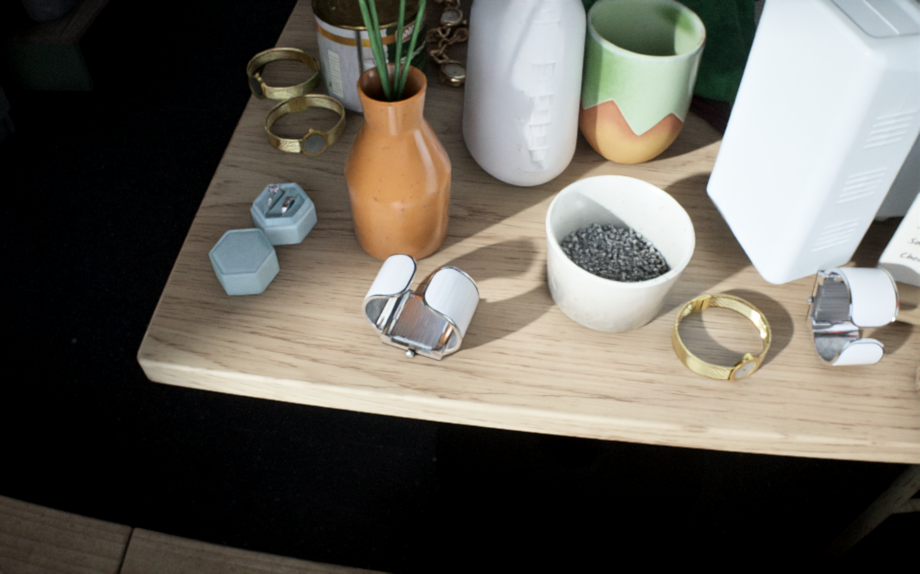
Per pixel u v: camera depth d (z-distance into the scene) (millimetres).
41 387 1305
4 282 1450
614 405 456
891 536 1125
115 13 2029
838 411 450
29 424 1259
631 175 572
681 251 470
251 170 577
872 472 1197
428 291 448
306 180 570
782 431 443
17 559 673
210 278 515
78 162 1657
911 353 474
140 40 1940
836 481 1191
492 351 480
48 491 1184
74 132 1721
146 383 1314
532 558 1122
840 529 1139
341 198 558
